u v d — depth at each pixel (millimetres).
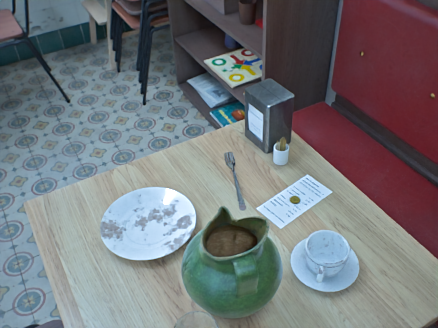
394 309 845
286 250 952
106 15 2741
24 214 2055
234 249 908
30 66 3021
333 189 1075
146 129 2479
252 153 1179
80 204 1069
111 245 954
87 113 2608
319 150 1565
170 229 997
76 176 2226
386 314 839
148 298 881
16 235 1968
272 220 1012
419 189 1415
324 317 839
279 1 1544
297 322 833
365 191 1417
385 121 1549
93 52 3129
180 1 2330
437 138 1377
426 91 1349
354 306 853
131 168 1154
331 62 1854
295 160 1154
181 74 2600
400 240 960
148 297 882
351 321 831
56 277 924
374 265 917
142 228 1001
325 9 1668
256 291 752
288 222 1006
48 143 2421
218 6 1983
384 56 1445
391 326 821
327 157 1538
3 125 2553
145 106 2637
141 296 885
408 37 1334
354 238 968
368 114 1615
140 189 1068
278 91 1116
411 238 963
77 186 1114
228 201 1059
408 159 1582
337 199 1051
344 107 1806
